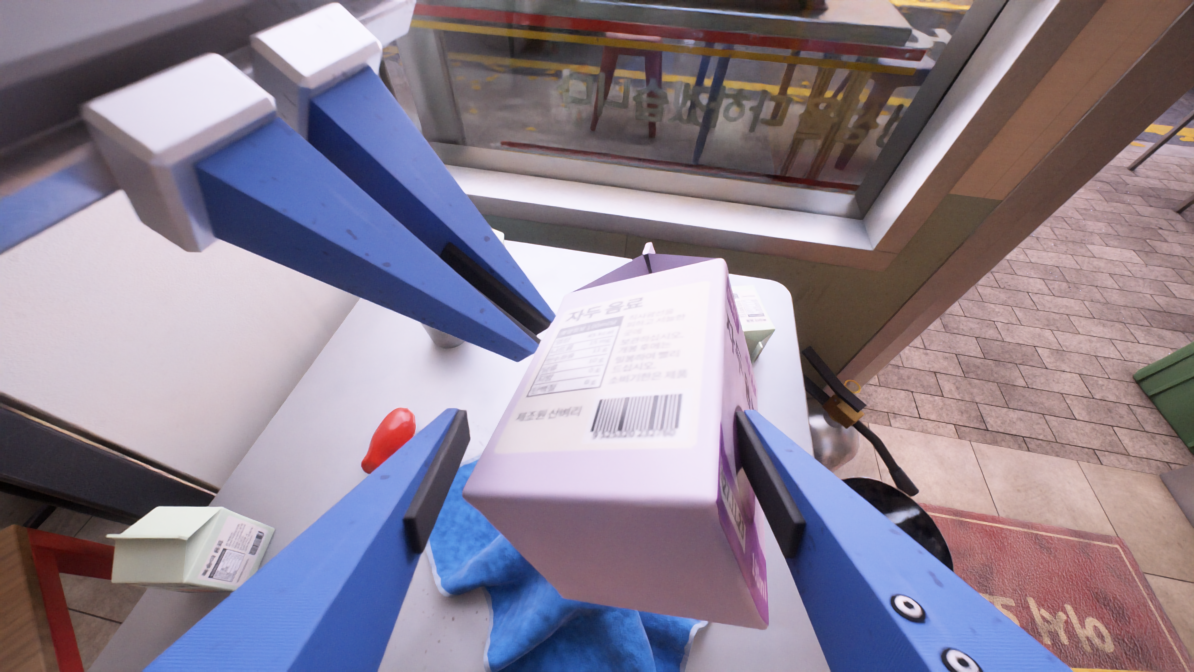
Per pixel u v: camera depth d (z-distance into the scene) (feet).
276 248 0.275
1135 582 3.384
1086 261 5.851
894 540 0.196
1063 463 4.018
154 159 0.200
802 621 1.234
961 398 4.439
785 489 0.246
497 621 1.186
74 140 0.209
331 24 0.272
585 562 0.312
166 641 1.173
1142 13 1.297
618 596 0.341
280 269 1.758
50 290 1.081
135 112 0.199
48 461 1.139
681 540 0.249
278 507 1.398
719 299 0.354
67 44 0.191
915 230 1.999
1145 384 4.526
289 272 1.806
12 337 1.029
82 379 1.176
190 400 1.482
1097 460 4.044
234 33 0.256
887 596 0.168
